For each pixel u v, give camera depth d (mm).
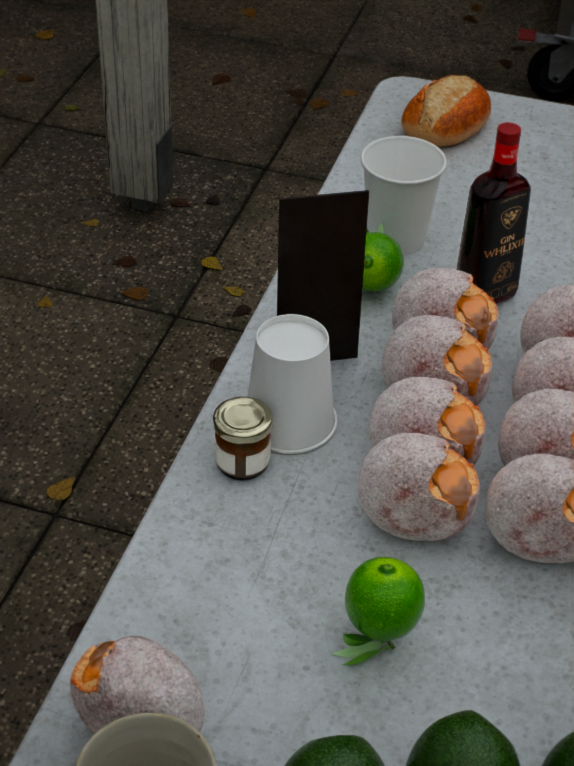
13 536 2008
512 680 944
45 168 2739
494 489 995
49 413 2206
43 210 2630
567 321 1123
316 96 2979
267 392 1075
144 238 2572
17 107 2910
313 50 3137
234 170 2753
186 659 949
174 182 2715
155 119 2474
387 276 1225
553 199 1386
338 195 1081
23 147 2795
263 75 3040
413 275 1161
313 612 983
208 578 1004
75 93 2959
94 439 2164
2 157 2765
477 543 1037
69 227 2591
